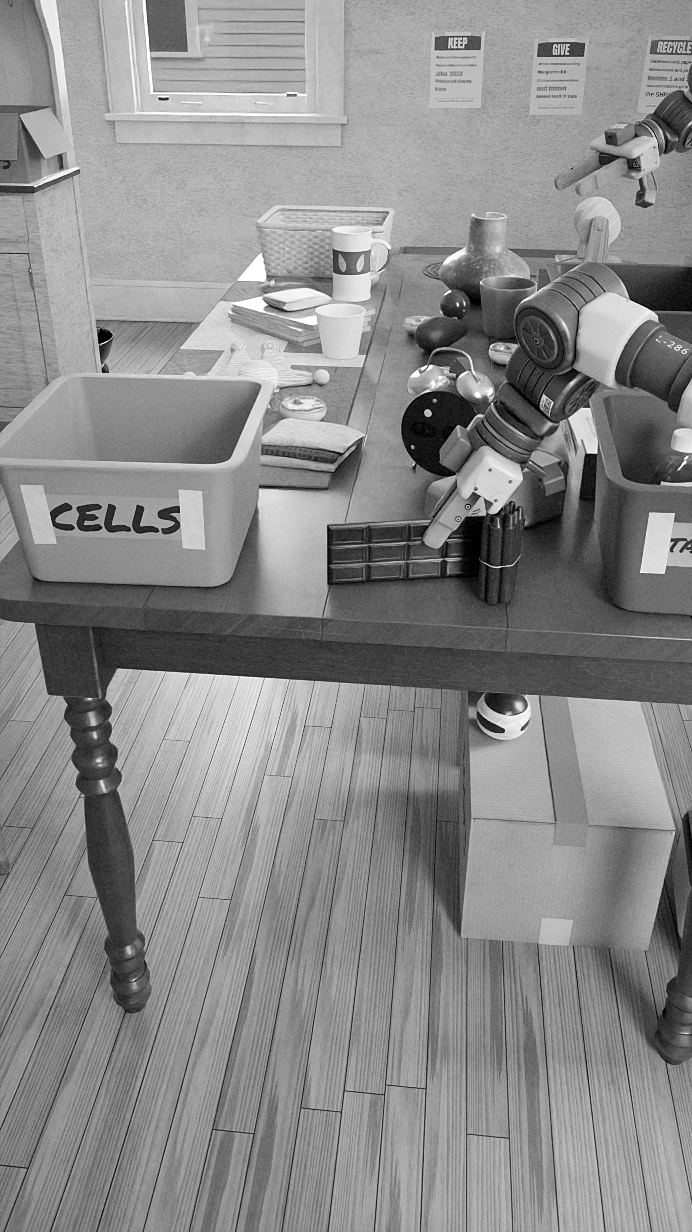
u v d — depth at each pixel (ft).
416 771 6.575
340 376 5.635
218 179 14.809
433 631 3.406
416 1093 4.628
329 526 3.495
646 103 13.715
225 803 6.307
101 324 15.769
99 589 3.590
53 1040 4.861
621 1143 4.427
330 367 5.775
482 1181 4.282
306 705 7.193
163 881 5.745
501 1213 4.169
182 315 15.846
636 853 4.986
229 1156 4.373
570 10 13.263
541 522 4.048
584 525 4.042
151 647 3.863
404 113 14.099
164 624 3.509
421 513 4.134
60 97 10.514
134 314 15.920
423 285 7.510
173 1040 4.862
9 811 6.240
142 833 6.077
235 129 14.383
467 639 3.408
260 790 6.413
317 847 5.979
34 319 10.653
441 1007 5.026
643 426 3.954
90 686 3.897
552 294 2.888
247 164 14.660
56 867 5.836
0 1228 4.113
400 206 14.731
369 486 4.365
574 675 3.723
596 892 5.144
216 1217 4.152
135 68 14.206
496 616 3.438
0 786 6.440
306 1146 4.412
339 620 3.423
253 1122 4.506
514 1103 4.587
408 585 3.620
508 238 14.798
